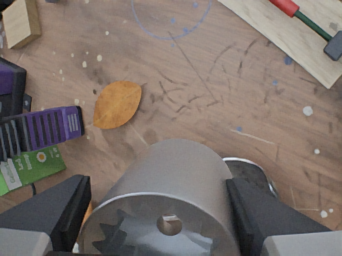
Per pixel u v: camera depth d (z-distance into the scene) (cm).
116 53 37.6
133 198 7.2
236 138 32.2
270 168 31.0
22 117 33.3
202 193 7.6
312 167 28.9
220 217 7.1
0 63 46.6
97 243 8.0
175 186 7.4
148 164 9.1
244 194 8.6
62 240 7.0
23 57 47.0
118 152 40.6
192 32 32.2
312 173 29.0
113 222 7.5
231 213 8.1
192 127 34.5
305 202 29.8
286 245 5.9
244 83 30.7
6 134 32.1
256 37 29.1
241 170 31.8
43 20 43.1
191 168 8.8
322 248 5.7
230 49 30.6
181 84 34.1
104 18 37.5
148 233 9.8
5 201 56.5
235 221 8.2
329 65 25.3
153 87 36.0
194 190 7.5
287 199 30.7
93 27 38.6
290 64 28.1
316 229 6.7
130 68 37.0
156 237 9.8
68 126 39.7
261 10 27.2
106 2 36.9
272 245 5.9
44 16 42.9
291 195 30.5
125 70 37.5
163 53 34.4
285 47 26.9
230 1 28.4
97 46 38.9
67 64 42.2
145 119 37.4
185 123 34.9
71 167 46.0
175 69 34.1
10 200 57.3
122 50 37.1
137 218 9.7
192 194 7.3
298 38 26.1
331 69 25.3
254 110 30.7
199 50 32.3
